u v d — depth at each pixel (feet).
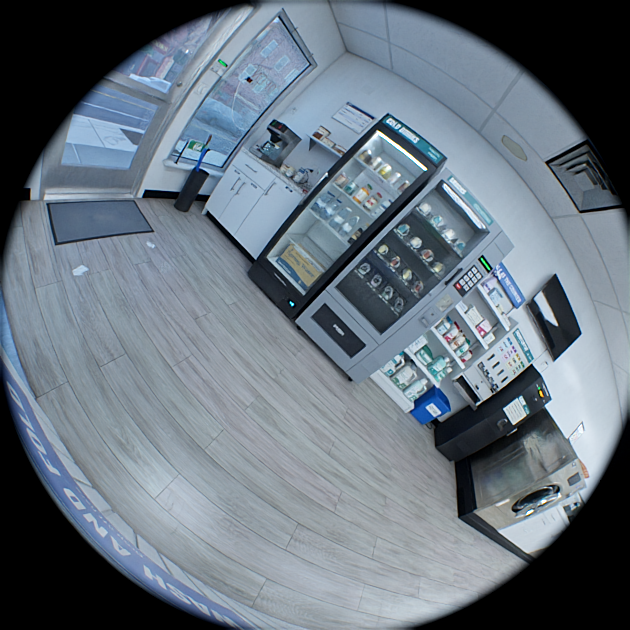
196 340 4.213
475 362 6.815
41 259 2.125
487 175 5.490
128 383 2.645
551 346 5.958
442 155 4.199
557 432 4.455
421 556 3.323
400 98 5.454
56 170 2.422
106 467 1.642
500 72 2.212
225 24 2.413
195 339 4.209
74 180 3.059
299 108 6.647
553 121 2.174
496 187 5.510
